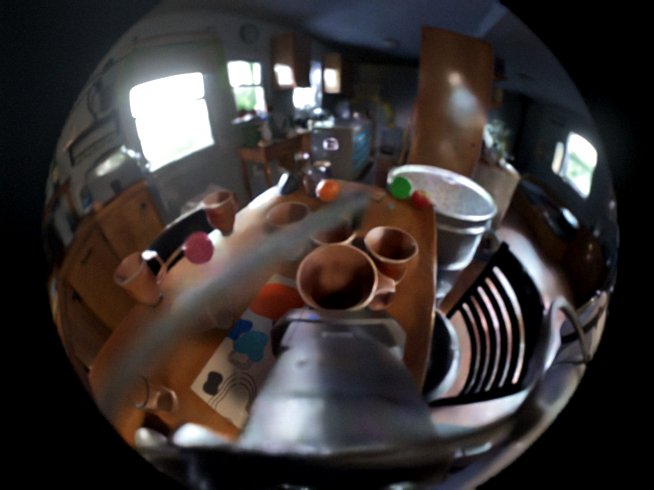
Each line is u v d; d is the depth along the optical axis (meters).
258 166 1.931
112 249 0.634
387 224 0.560
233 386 0.227
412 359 0.266
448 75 0.967
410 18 1.078
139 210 0.767
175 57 0.697
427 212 0.617
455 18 0.751
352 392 0.052
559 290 1.138
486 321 0.444
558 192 1.814
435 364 0.467
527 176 2.443
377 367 0.068
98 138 0.490
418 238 0.509
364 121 1.295
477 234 0.762
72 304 0.212
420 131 1.349
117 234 0.649
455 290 1.388
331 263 0.258
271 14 1.086
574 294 1.003
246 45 1.236
